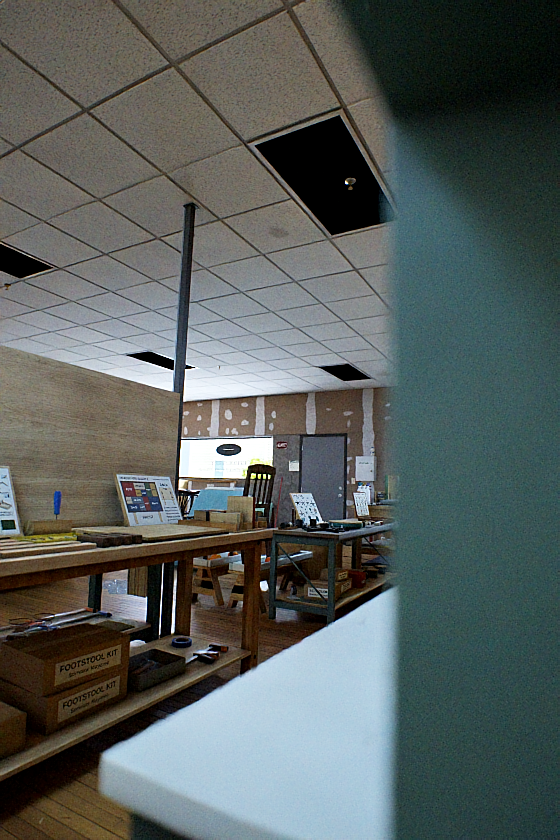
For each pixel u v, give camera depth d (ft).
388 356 23.326
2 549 5.048
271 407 34.095
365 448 30.465
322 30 6.591
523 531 0.492
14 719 5.046
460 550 0.519
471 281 0.550
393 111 0.607
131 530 7.363
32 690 5.615
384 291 15.654
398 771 0.518
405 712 0.523
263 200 10.814
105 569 5.916
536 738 0.460
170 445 10.019
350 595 13.508
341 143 8.901
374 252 13.070
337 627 2.497
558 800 0.443
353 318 18.262
